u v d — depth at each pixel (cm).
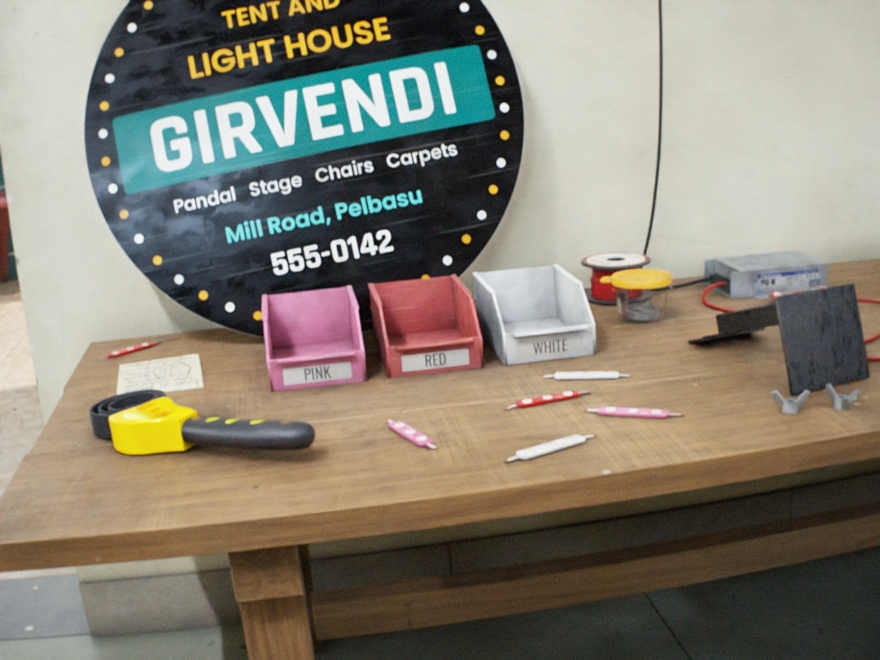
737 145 156.8
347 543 165.0
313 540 88.1
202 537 86.6
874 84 157.2
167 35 136.6
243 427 98.2
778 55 153.8
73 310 149.2
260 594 90.8
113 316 150.3
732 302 141.8
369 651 155.0
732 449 92.6
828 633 146.2
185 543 86.5
